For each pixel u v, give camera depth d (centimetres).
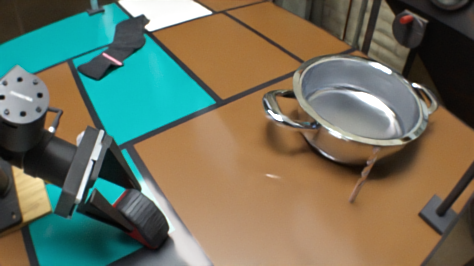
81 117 64.2
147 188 52.1
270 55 82.9
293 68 78.8
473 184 52.9
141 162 56.1
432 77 116.6
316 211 49.8
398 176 54.9
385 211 49.5
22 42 90.3
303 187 53.2
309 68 63.4
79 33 92.4
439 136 62.8
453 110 118.6
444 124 65.8
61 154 33.2
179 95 70.0
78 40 89.0
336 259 43.6
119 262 42.2
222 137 61.2
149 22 96.0
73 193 31.2
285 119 54.1
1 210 44.0
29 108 26.5
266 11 103.7
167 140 60.2
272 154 58.4
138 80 73.8
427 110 54.9
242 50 84.3
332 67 67.8
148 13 101.6
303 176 54.9
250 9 104.4
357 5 187.1
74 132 60.9
